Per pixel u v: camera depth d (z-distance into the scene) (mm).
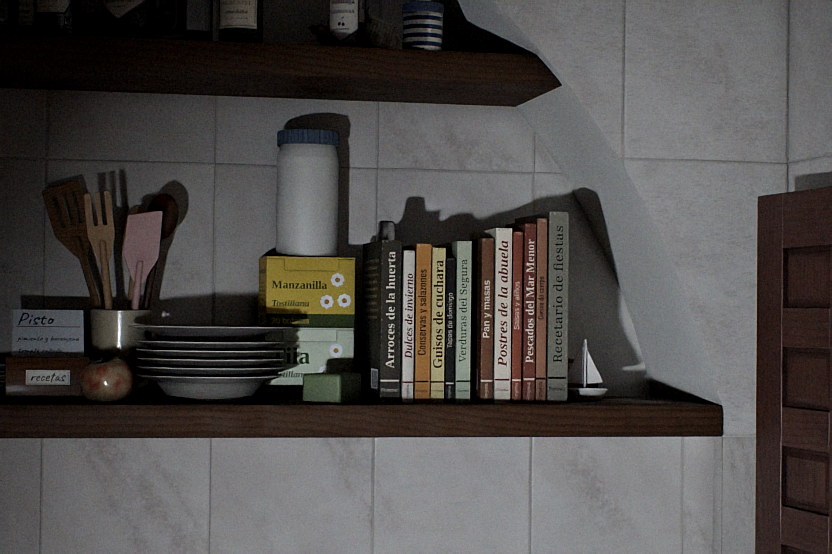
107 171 2646
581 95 2496
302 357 2593
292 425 2401
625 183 2540
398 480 2726
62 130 2634
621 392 2802
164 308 2659
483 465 2754
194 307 2668
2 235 2613
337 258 2605
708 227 2531
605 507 2792
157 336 2656
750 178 2545
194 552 2660
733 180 2540
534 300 2531
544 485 2773
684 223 2523
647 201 2513
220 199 2680
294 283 2592
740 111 2544
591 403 2549
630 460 2802
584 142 2598
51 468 2620
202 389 2413
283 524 2689
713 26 2538
